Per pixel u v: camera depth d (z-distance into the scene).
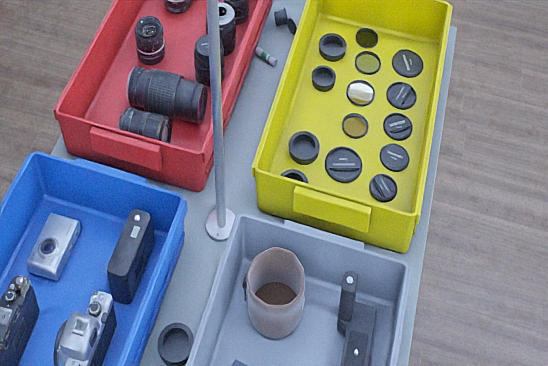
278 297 1.299
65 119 1.421
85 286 1.309
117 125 1.524
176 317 1.285
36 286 1.307
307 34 1.636
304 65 1.633
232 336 1.259
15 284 1.216
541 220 2.379
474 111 2.645
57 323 1.267
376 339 1.262
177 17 1.717
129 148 1.391
